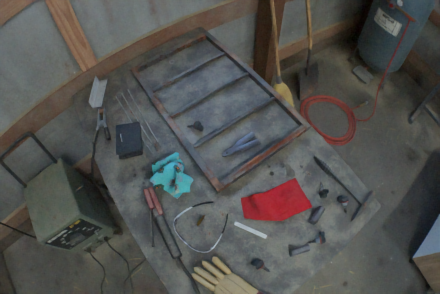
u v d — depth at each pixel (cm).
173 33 120.0
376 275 138.5
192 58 111.8
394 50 167.2
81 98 103.9
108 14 91.8
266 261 72.7
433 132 189.8
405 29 136.5
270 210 78.7
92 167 88.8
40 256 146.4
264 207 78.8
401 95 209.8
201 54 112.9
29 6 62.2
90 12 85.0
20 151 108.8
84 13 83.4
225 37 150.9
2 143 92.0
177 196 82.6
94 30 93.5
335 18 206.9
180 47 112.7
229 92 101.9
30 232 154.7
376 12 157.5
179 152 90.1
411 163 176.0
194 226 78.3
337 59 229.4
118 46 109.3
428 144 183.8
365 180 171.4
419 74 209.7
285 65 215.4
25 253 146.1
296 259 72.5
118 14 95.2
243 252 74.2
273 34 139.8
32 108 95.2
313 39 207.5
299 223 77.8
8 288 122.0
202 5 120.0
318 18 191.7
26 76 84.1
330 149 89.4
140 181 85.4
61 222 100.2
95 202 135.1
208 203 81.7
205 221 79.0
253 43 171.9
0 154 94.7
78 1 76.9
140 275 145.4
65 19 76.2
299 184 83.8
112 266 147.4
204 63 107.6
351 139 186.1
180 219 79.3
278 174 85.6
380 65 188.2
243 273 71.2
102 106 101.0
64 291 135.7
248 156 88.9
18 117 93.4
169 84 104.8
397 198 163.2
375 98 207.0
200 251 74.6
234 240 76.0
